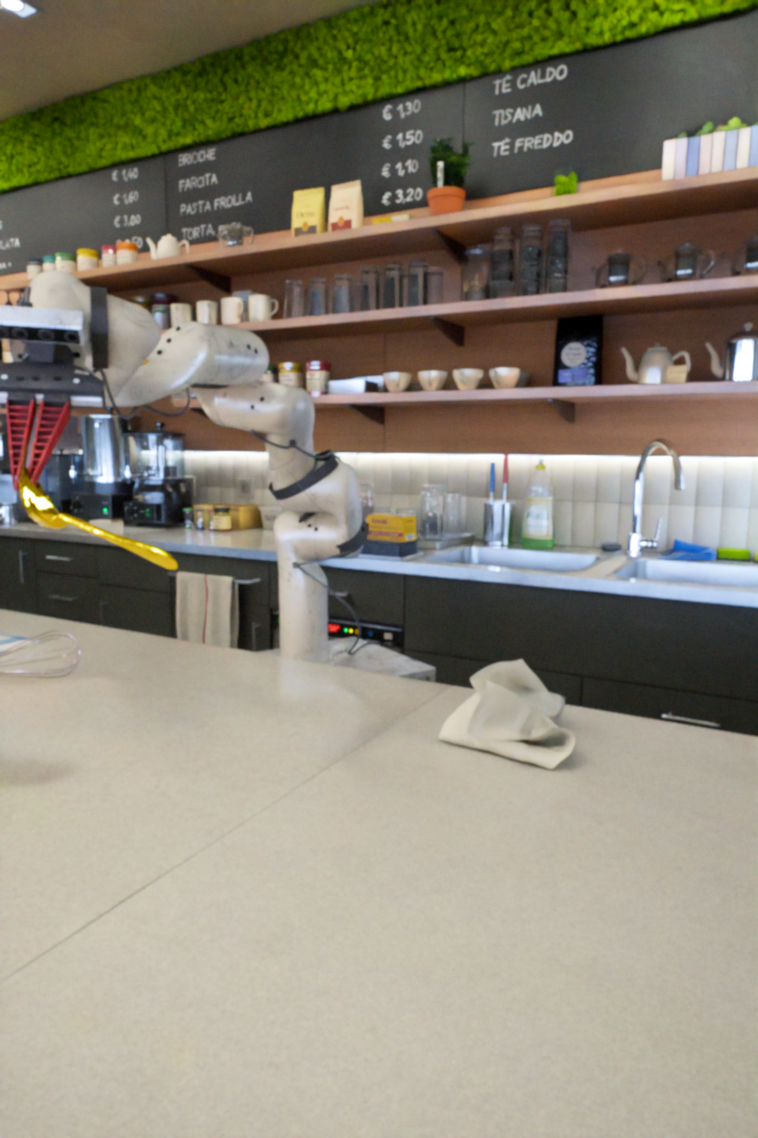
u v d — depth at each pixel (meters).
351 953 0.489
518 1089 0.386
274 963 0.479
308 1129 0.363
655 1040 0.419
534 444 2.538
